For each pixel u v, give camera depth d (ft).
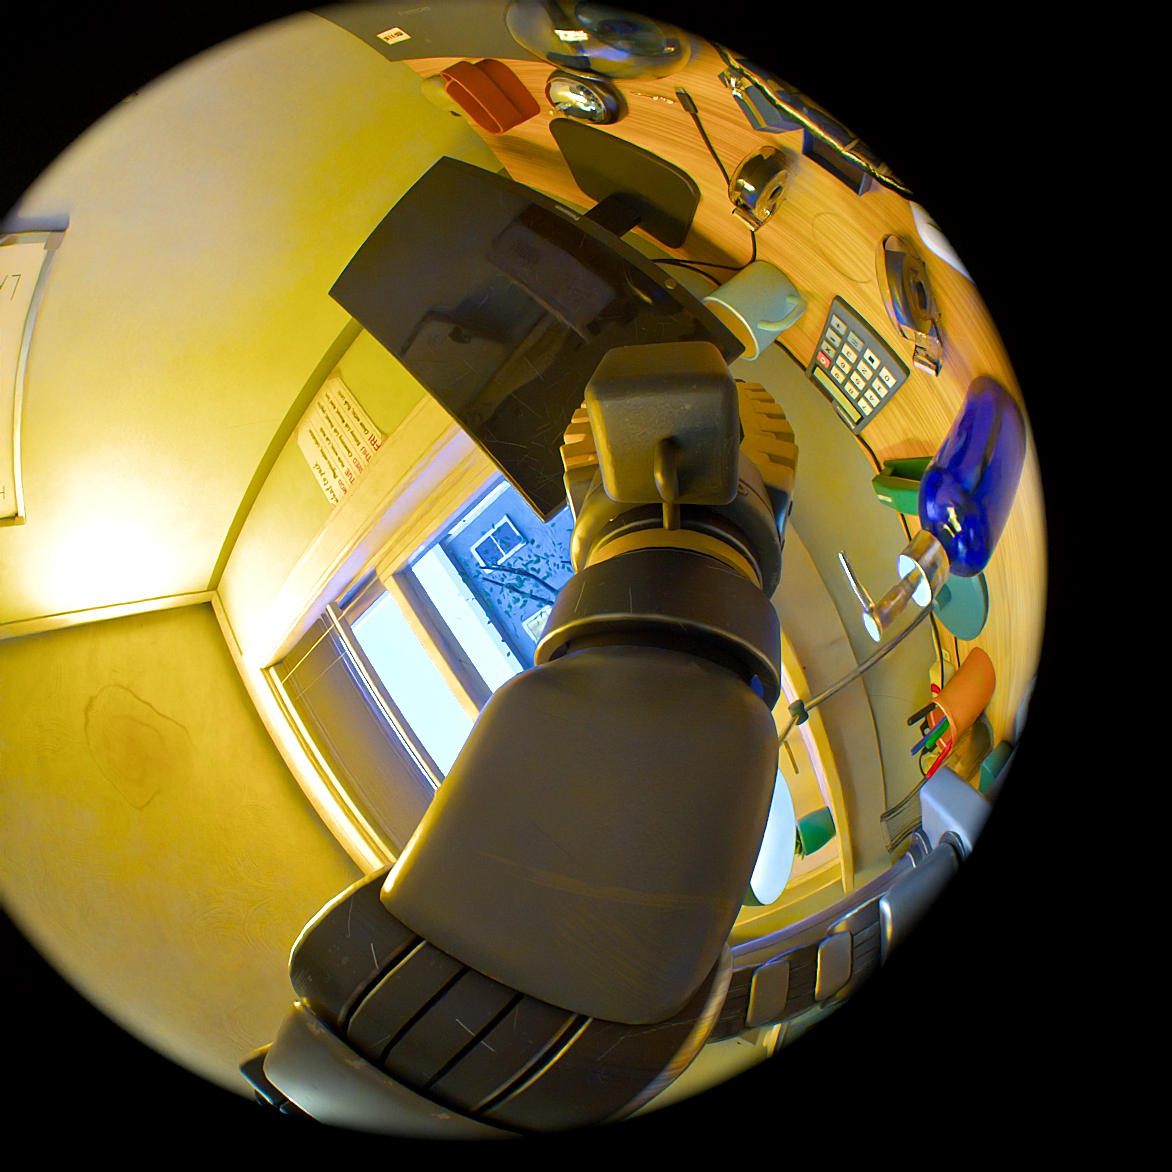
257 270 1.290
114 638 2.518
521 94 0.458
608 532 0.221
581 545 0.258
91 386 1.068
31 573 1.389
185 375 1.539
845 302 0.408
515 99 0.484
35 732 1.254
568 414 1.150
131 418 1.456
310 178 0.942
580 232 0.892
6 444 0.707
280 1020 0.907
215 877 1.867
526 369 1.167
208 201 0.738
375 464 2.071
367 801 2.756
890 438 0.576
